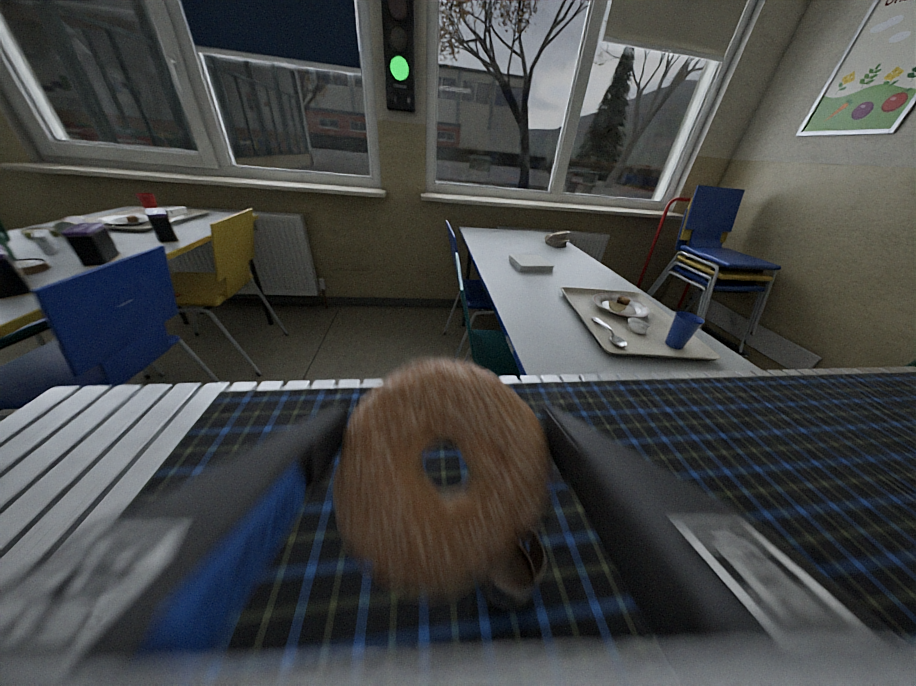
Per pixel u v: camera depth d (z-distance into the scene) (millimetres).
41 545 287
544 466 117
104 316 844
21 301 786
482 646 254
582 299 1120
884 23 1467
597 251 2362
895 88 1432
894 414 571
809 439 495
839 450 480
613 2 1673
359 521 101
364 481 105
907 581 326
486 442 115
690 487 81
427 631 259
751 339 2040
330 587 279
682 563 59
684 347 880
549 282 1248
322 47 1626
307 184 1932
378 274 2342
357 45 1639
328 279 2313
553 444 121
